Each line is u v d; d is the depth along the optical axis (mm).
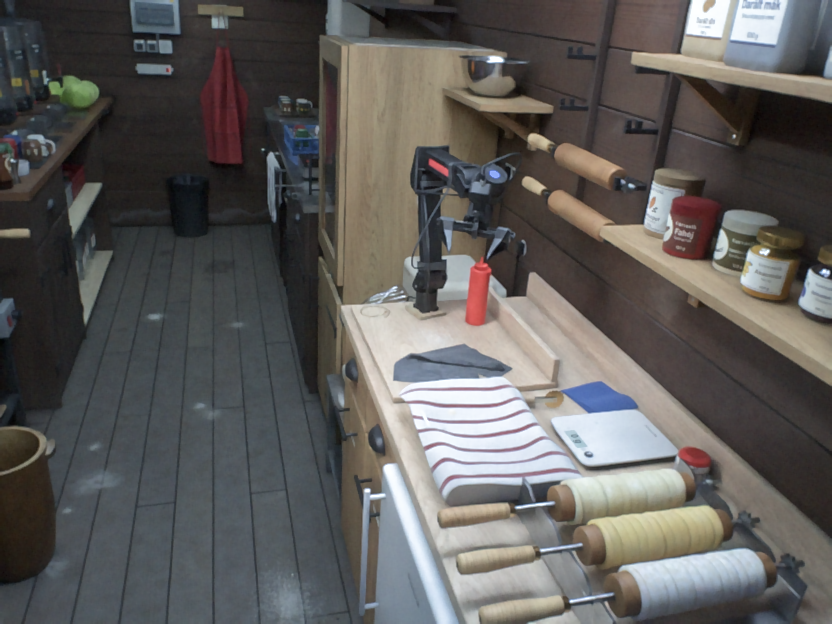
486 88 1999
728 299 1042
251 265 4644
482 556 1027
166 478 2602
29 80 3513
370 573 1833
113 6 4596
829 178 1081
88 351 3443
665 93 1425
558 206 1718
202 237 5094
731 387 1313
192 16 4739
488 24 2391
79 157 4258
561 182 1933
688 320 1427
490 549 1043
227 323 3825
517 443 1336
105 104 4475
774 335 937
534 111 1941
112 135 4921
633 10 1560
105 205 4413
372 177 2298
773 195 1190
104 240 4501
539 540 1142
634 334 1620
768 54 958
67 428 2849
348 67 2136
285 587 2163
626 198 1624
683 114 1410
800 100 1124
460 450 1301
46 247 2860
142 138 4977
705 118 1347
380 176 2304
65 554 2230
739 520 1153
